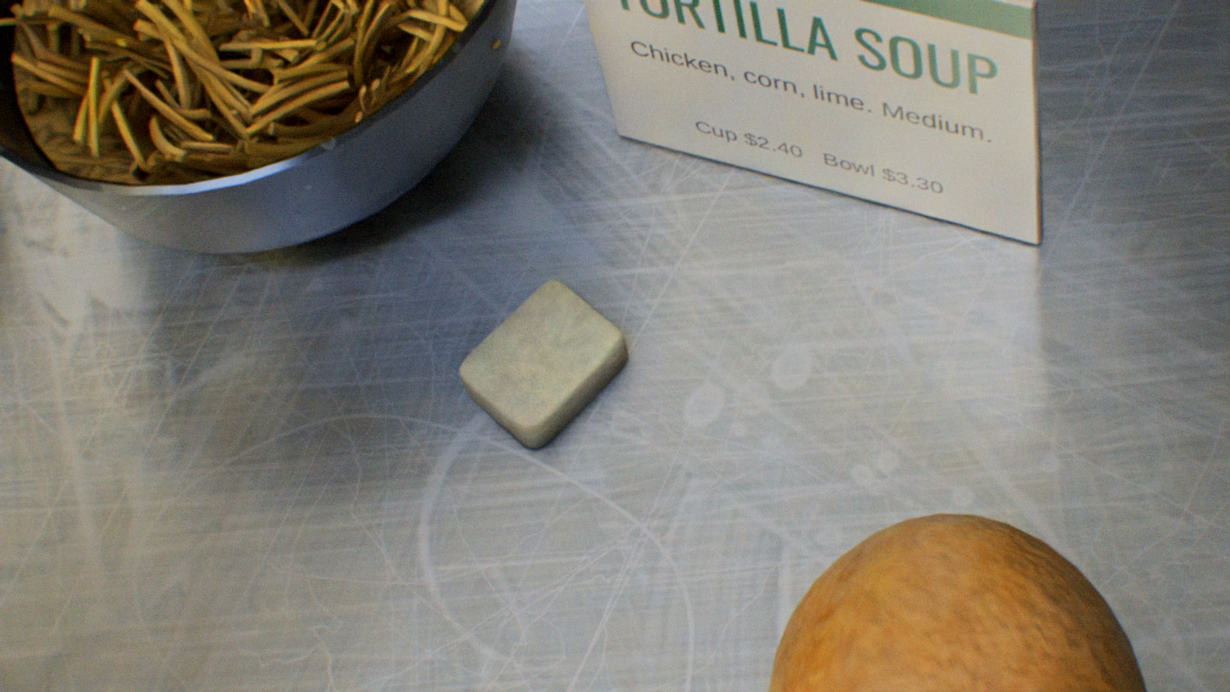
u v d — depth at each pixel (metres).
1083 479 0.451
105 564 0.478
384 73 0.517
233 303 0.507
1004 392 0.464
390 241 0.509
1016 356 0.468
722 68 0.476
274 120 0.480
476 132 0.521
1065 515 0.448
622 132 0.512
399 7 0.498
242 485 0.483
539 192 0.509
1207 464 0.449
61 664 0.467
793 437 0.467
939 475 0.457
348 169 0.458
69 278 0.519
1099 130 0.494
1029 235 0.479
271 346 0.500
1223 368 0.459
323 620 0.463
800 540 0.455
